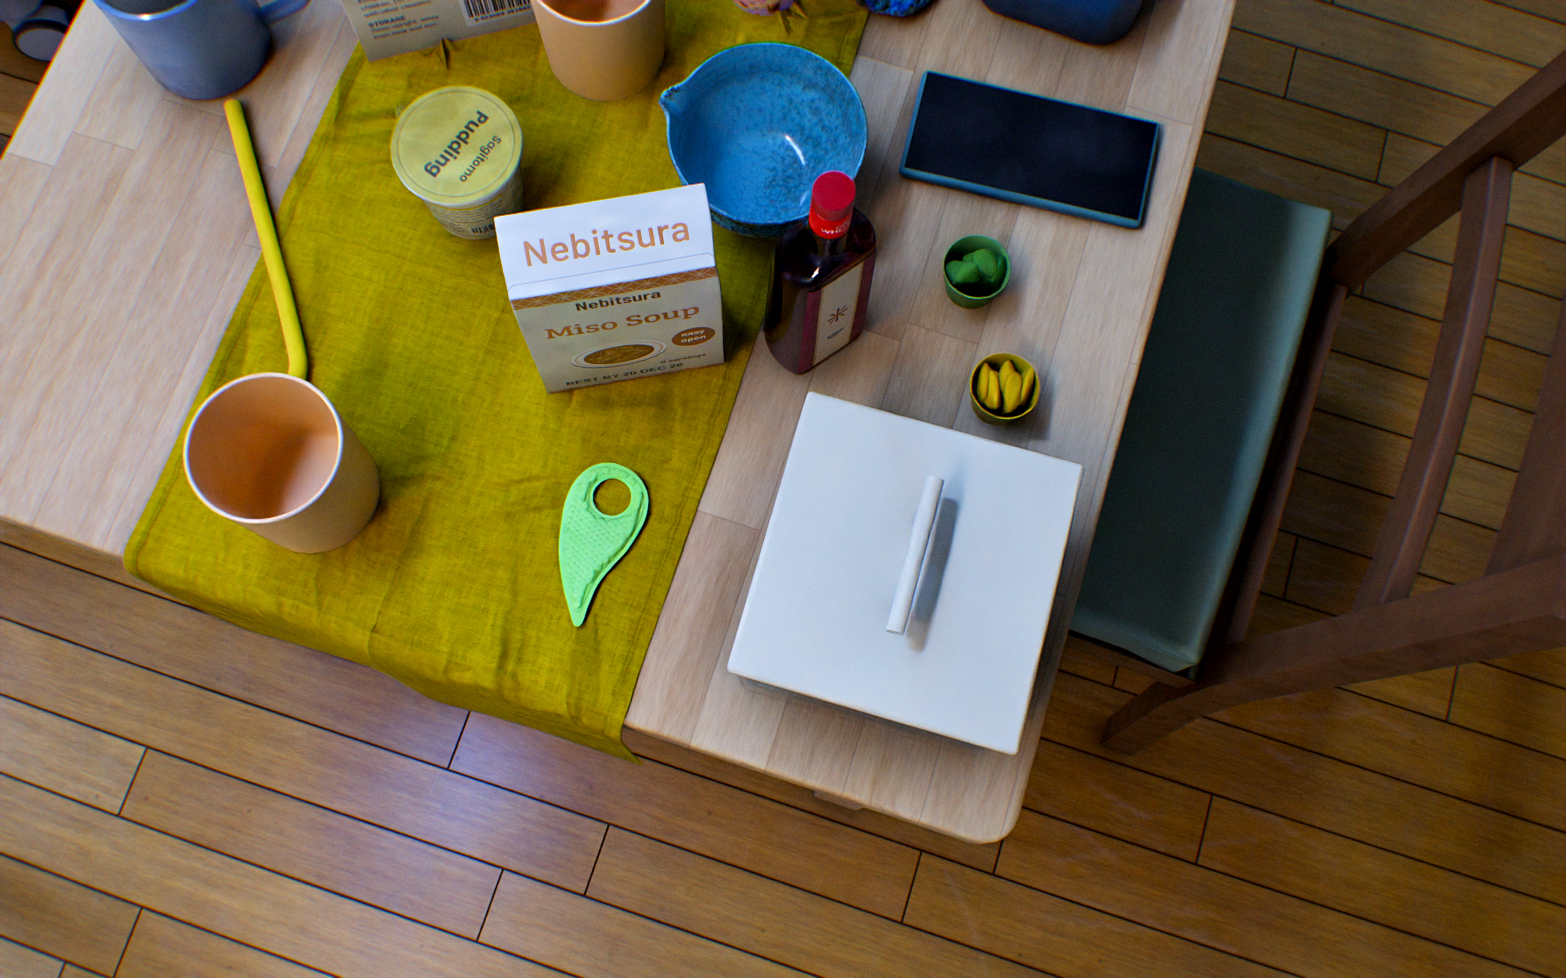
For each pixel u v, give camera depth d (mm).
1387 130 1600
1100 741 1413
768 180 784
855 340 775
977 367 744
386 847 1379
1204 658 1049
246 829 1382
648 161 801
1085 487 754
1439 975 1357
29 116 806
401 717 1412
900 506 669
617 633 729
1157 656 1007
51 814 1383
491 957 1353
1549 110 847
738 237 789
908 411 764
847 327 734
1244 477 1016
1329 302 1120
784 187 783
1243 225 1068
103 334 771
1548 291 1549
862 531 665
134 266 782
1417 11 1641
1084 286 785
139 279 780
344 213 788
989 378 739
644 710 720
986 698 645
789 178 785
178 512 743
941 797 710
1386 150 1592
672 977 1350
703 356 749
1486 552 1469
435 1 778
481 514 745
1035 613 656
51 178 796
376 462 752
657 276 636
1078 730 1416
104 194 793
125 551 736
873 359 772
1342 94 1610
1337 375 1519
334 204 789
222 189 795
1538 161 1591
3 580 1445
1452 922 1370
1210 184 1077
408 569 736
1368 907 1373
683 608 734
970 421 763
